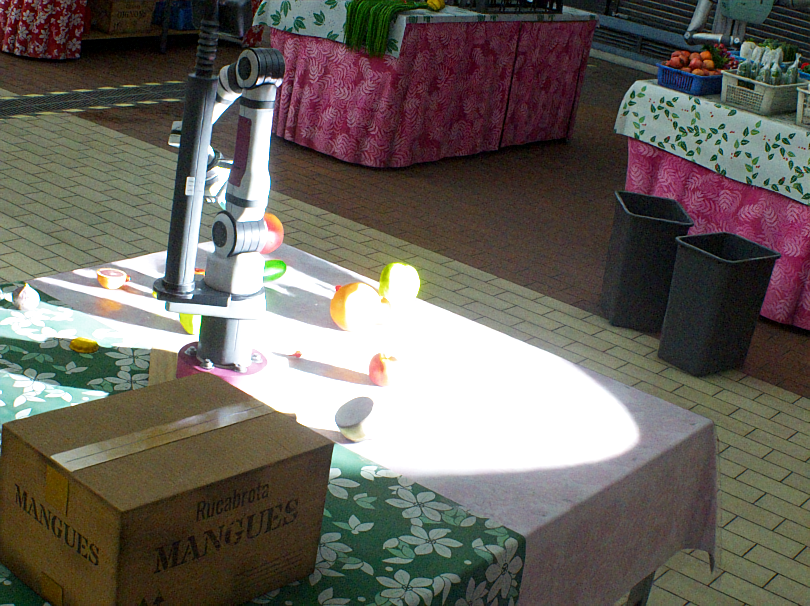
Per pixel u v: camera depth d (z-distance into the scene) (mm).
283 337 2818
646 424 2703
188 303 2373
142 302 2869
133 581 1668
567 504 2318
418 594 1965
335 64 7414
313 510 1910
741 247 5463
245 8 2232
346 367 2724
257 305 2411
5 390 2354
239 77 2310
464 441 2490
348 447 2387
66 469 1683
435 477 2334
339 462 2323
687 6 12558
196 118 2264
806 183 5846
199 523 1726
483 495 2299
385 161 7446
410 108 7414
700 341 5242
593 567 2487
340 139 7437
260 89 2296
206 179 2565
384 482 2281
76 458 1713
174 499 1676
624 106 6311
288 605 1879
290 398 2490
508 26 7927
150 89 8528
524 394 2746
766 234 5999
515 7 7979
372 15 7108
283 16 7551
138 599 1686
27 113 7477
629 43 12924
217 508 1744
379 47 7135
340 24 7328
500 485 2346
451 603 2029
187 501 1696
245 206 2354
